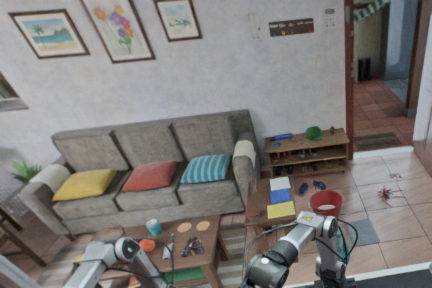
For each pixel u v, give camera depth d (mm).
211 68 2712
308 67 2821
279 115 3090
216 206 2690
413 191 3001
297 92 2961
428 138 3107
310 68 2829
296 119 3144
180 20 2432
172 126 2710
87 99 2740
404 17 5086
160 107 2873
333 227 782
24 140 2907
